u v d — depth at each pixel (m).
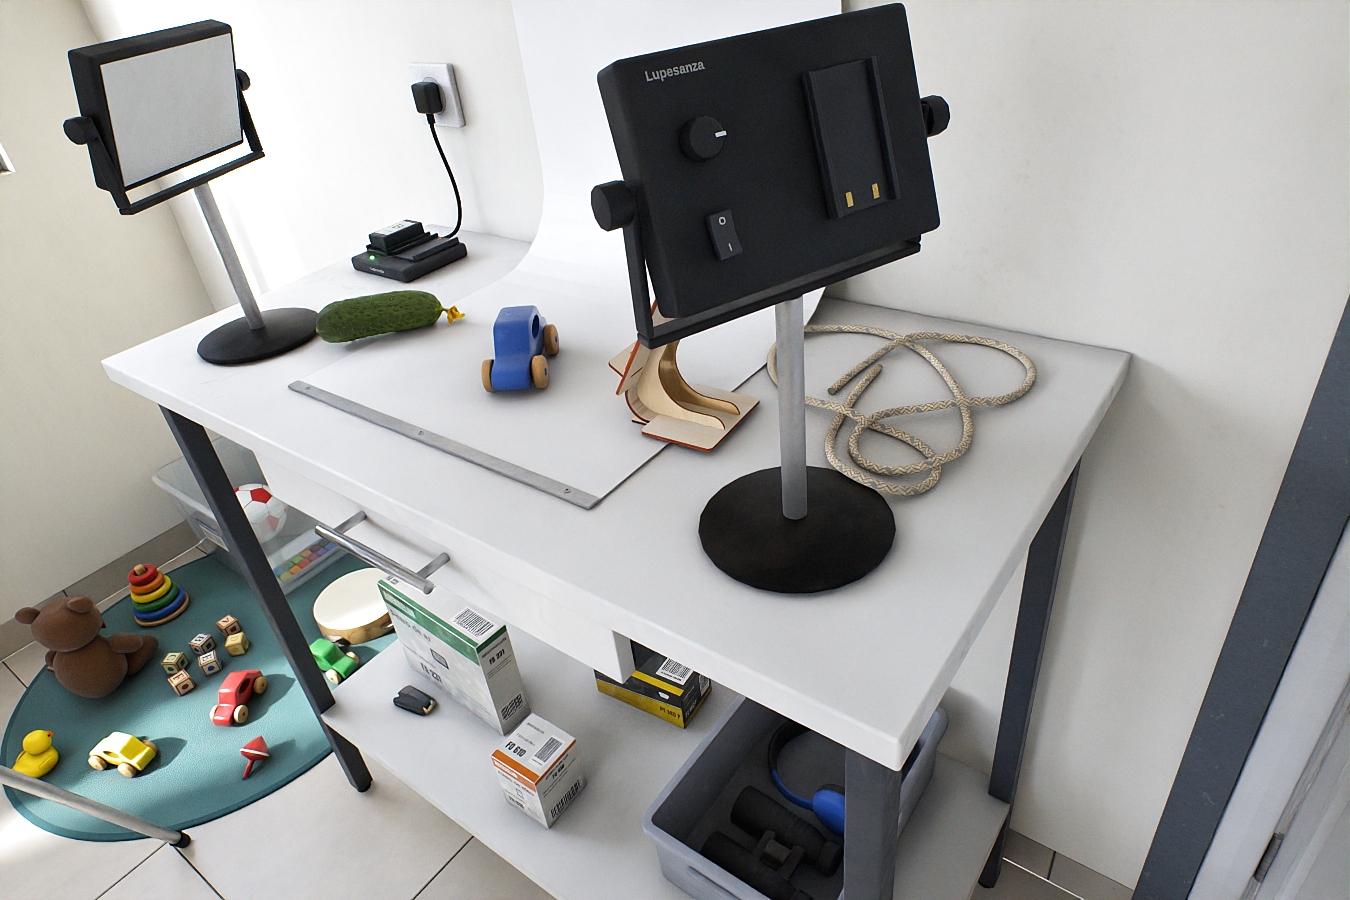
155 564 2.118
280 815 1.493
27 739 1.593
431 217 1.362
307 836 1.453
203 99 0.920
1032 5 0.715
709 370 0.854
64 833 1.499
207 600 1.993
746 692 0.541
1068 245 0.794
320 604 1.868
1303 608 0.825
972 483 0.662
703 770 1.127
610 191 0.432
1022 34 0.730
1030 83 0.745
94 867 1.444
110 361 1.029
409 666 1.457
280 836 1.458
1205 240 0.725
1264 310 0.724
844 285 0.962
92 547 1.988
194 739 1.647
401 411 0.846
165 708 1.722
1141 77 0.694
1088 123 0.734
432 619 1.266
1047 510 0.657
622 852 1.135
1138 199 0.740
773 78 0.460
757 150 0.462
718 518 0.640
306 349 1.001
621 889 1.093
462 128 1.214
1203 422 0.801
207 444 1.118
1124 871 1.160
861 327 0.890
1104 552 0.933
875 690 0.505
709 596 0.586
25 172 1.702
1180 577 0.893
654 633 0.572
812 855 1.066
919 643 0.532
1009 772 1.107
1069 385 0.767
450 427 0.810
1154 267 0.759
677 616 0.573
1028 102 0.754
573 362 0.898
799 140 0.474
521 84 1.104
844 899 0.659
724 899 0.997
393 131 1.311
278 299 1.148
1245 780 0.970
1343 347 0.698
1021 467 0.673
